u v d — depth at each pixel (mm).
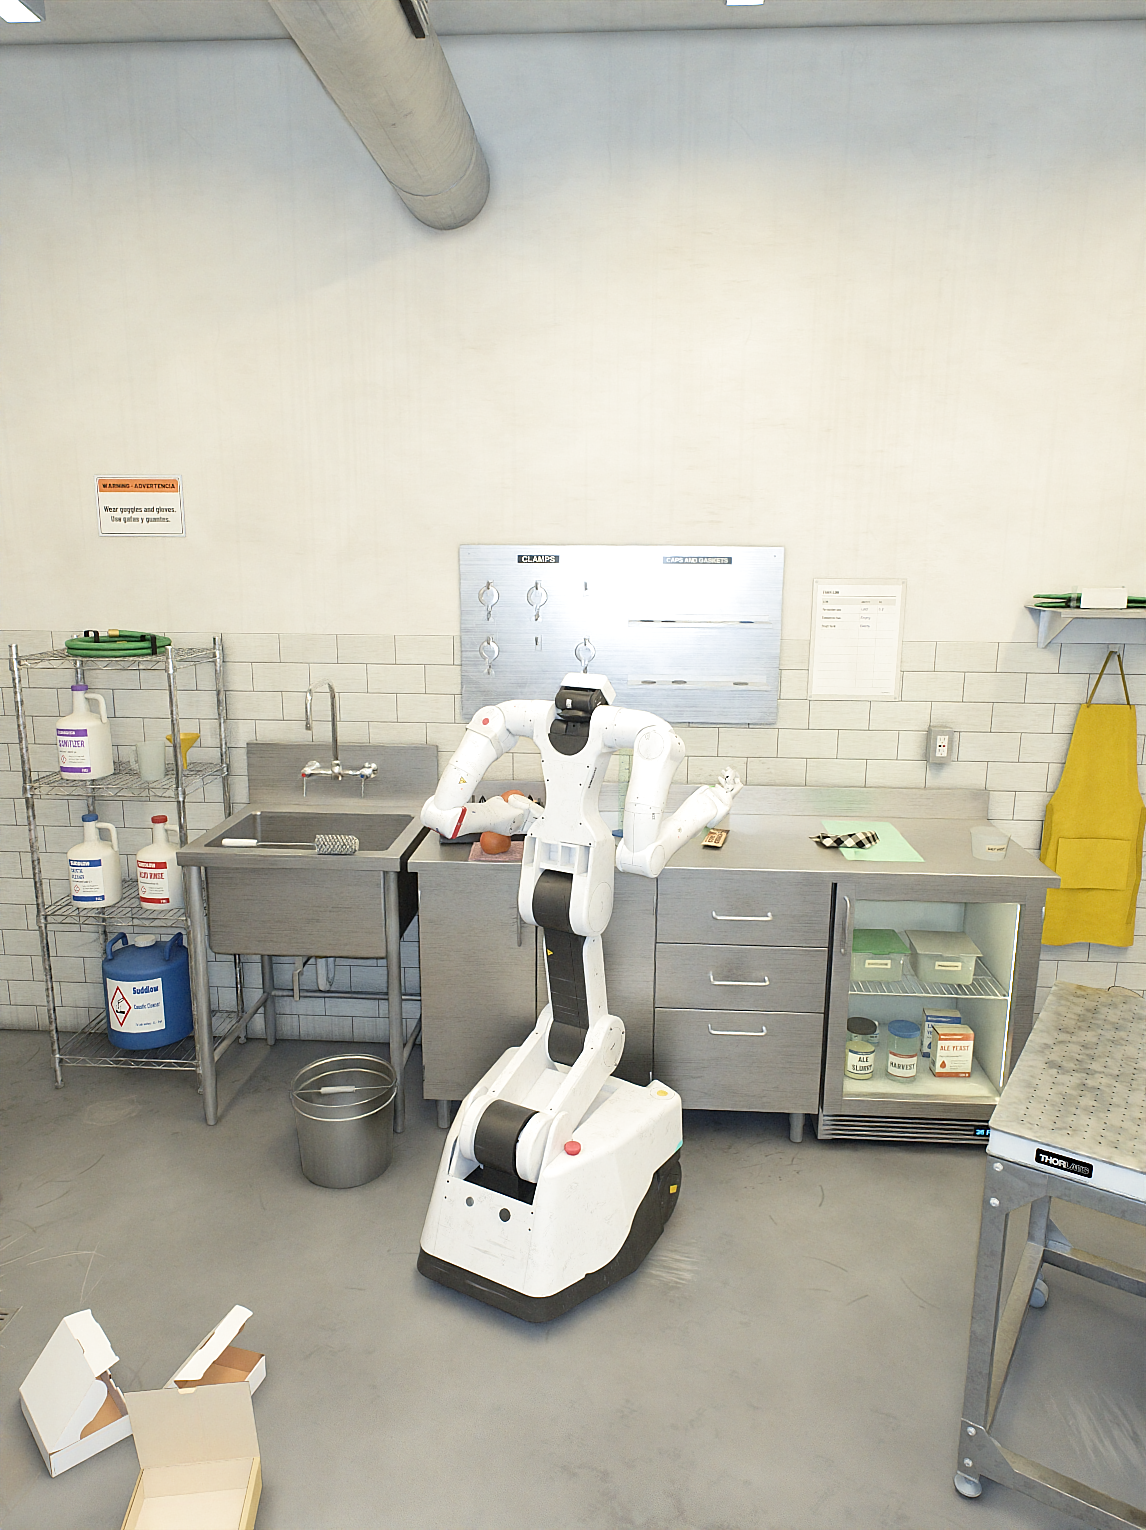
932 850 3060
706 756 3451
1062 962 3522
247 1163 3003
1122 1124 1808
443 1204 2451
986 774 3406
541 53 3048
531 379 3238
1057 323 3113
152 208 3203
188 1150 3065
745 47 3012
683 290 3158
